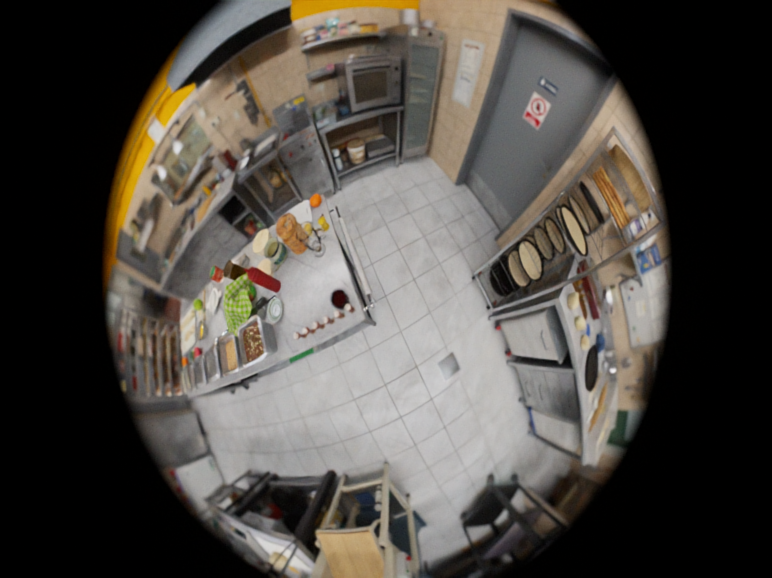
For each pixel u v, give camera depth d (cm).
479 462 82.6
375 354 129.8
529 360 93.3
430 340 132.3
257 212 144.5
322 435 101.7
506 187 132.4
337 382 121.1
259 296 56.3
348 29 58.4
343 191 193.4
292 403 111.2
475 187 180.1
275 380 117.9
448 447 95.0
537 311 77.3
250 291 50.9
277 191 168.5
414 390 118.0
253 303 55.2
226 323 51.4
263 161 101.2
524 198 114.9
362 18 52.2
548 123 51.5
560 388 49.7
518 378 110.5
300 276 59.0
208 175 92.2
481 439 93.3
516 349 103.0
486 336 129.8
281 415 105.0
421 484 80.4
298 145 110.9
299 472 80.9
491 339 128.3
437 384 118.6
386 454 96.2
